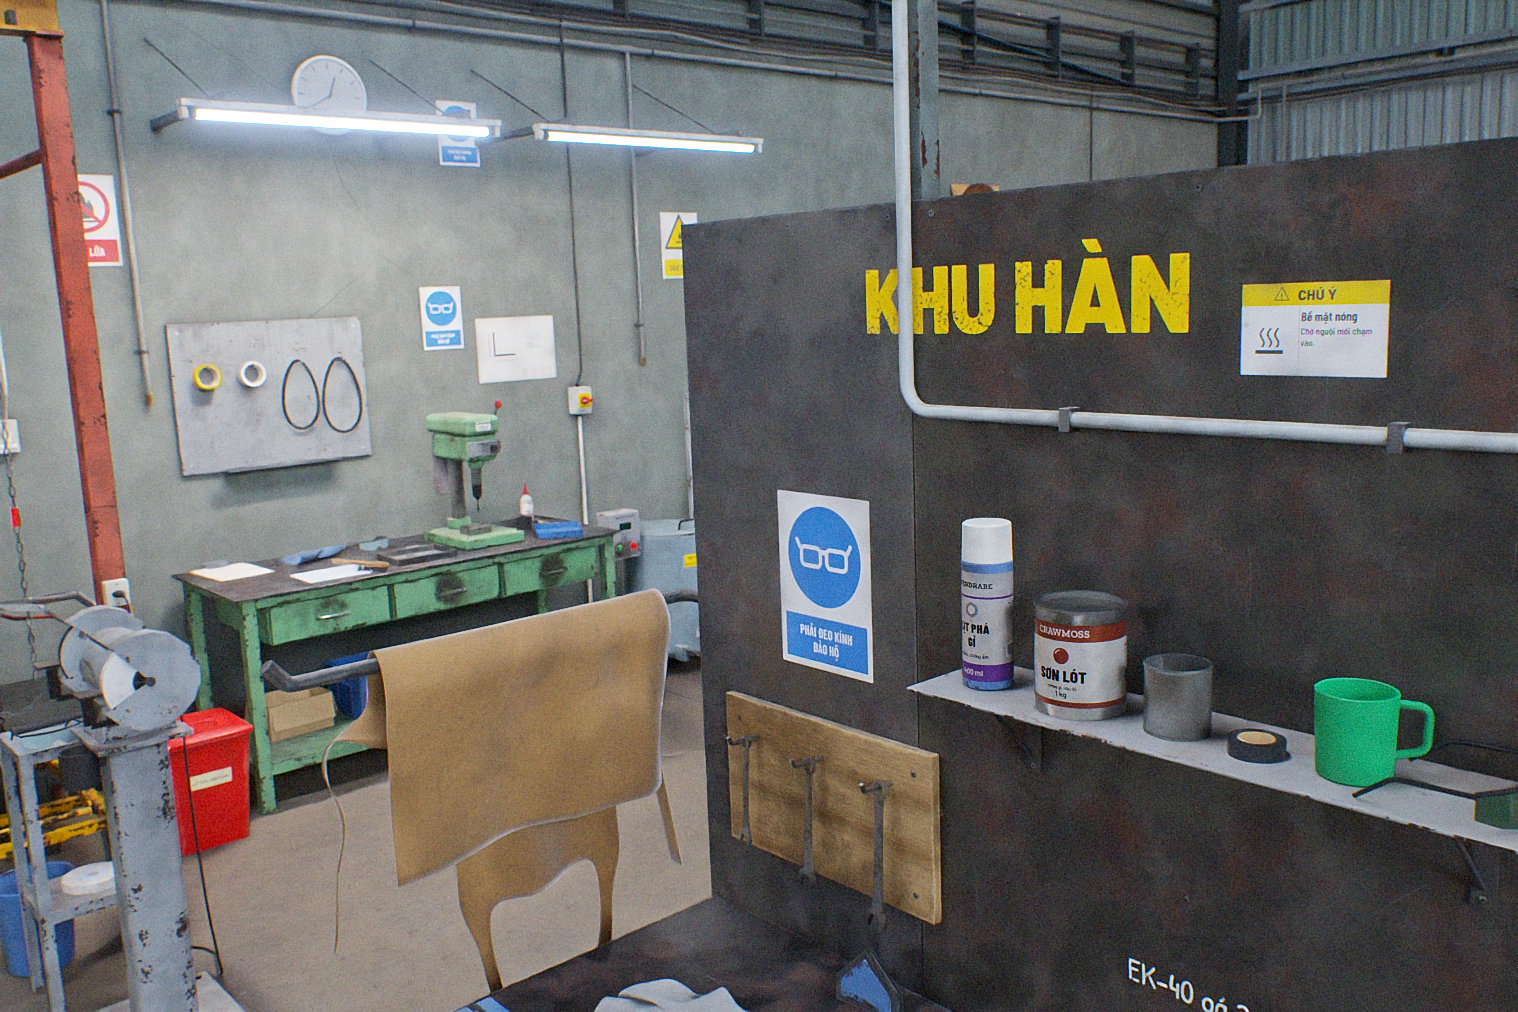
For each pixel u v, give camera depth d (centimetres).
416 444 581.2
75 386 360.2
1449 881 134.8
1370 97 948.4
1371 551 136.2
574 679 212.1
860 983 185.3
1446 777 129.9
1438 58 895.9
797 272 195.2
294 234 535.4
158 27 493.0
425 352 579.9
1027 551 169.9
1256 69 995.6
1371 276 132.4
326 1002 343.8
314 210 540.0
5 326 468.1
